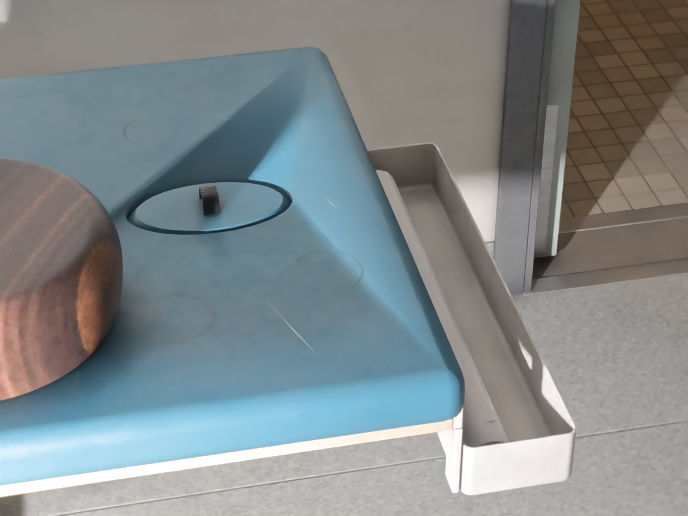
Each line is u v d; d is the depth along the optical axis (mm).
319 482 2336
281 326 1683
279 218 1834
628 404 2470
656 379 2516
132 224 1835
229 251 1785
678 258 2762
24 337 1550
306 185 1886
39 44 2263
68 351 1594
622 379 2516
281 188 1886
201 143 1955
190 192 1873
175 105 2023
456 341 1913
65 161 1923
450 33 2392
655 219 2847
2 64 2269
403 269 1760
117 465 1589
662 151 3022
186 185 1892
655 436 2415
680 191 2919
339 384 1613
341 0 2324
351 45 2369
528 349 1906
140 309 1704
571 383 2508
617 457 2379
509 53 2419
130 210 1858
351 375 1623
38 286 1562
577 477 2346
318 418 1607
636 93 3184
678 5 3468
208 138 1964
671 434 2419
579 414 2452
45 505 2298
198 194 1870
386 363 1637
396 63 2402
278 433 1607
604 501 2309
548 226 2705
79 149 1944
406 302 1715
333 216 1837
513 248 2627
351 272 1756
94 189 1878
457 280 2090
